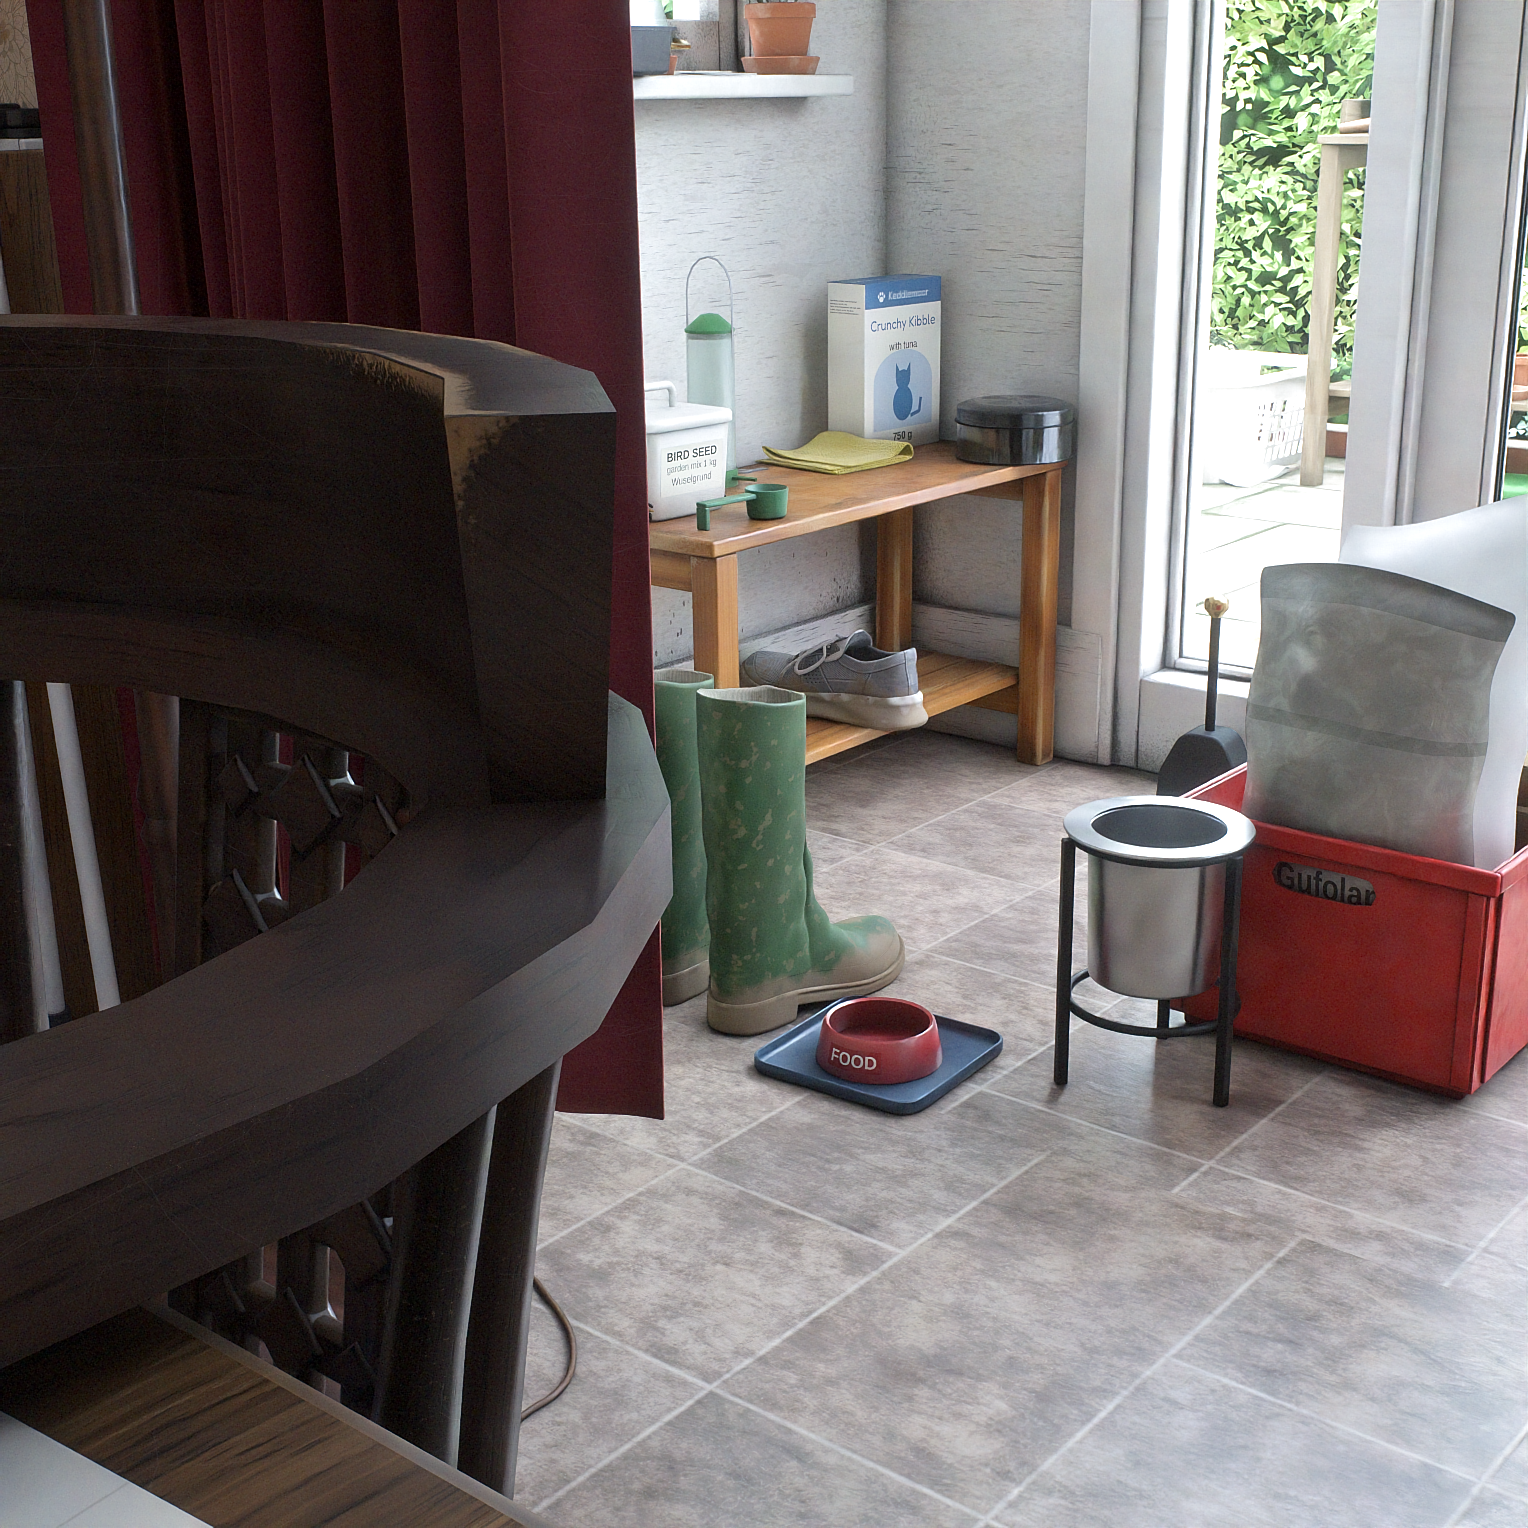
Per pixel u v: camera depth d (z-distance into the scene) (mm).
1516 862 2011
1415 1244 1828
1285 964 2154
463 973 420
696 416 2567
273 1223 370
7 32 2117
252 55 1664
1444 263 2702
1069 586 3107
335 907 455
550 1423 1599
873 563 3294
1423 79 2616
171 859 1540
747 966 2226
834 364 3016
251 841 734
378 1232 711
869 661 2849
